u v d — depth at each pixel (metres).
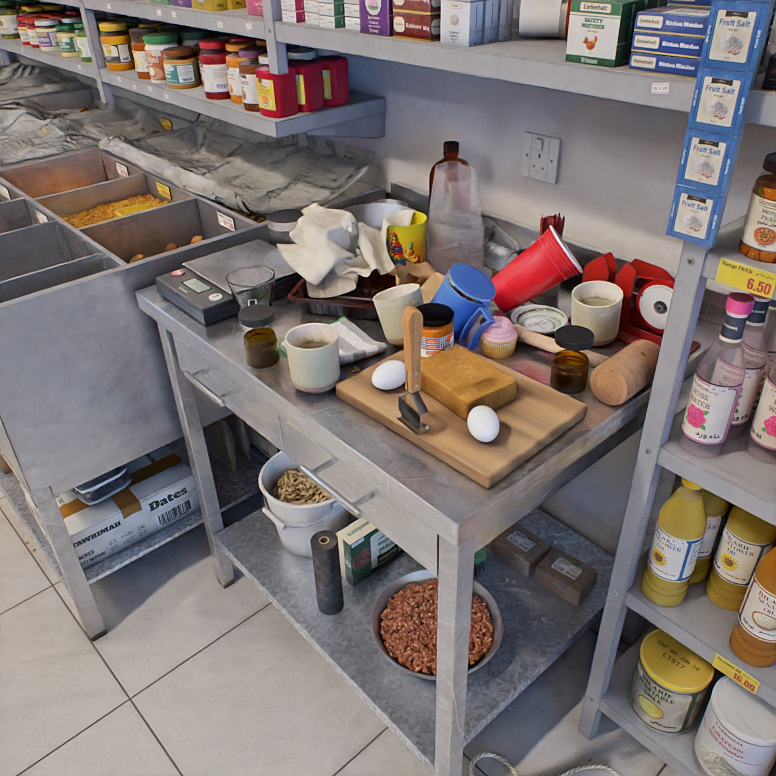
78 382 1.432
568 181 1.378
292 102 1.514
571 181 1.372
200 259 1.414
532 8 1.058
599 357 1.084
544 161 1.391
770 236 0.835
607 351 1.171
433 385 1.019
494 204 1.543
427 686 1.391
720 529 1.182
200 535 2.021
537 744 1.494
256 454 2.079
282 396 1.087
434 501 0.886
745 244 0.865
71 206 1.845
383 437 0.996
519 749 1.486
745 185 1.130
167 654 1.698
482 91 1.450
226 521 2.065
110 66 2.018
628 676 1.454
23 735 1.538
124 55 2.006
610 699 1.413
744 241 0.865
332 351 1.048
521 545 1.621
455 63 1.070
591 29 0.898
